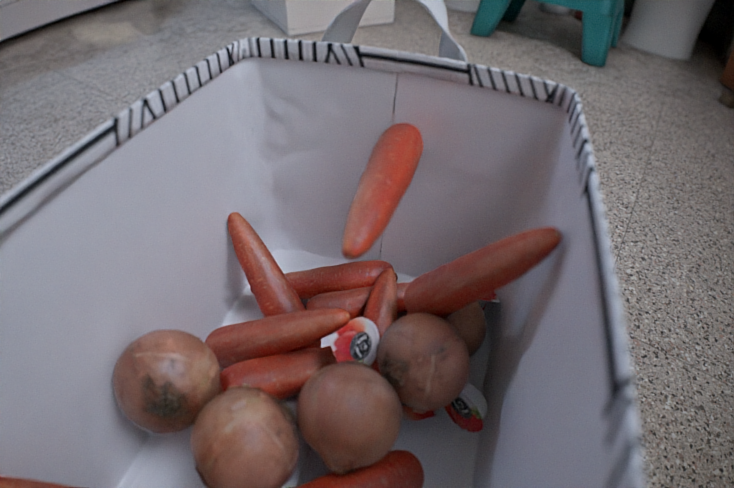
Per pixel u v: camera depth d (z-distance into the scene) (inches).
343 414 10.14
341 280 17.02
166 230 12.35
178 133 11.79
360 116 14.50
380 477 11.25
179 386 10.55
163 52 40.73
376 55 12.84
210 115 13.07
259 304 15.15
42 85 36.01
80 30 48.68
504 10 41.88
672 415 14.15
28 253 8.05
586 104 32.45
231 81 13.68
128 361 10.56
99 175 9.44
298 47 13.33
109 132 9.32
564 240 9.33
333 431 10.11
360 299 16.00
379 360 12.61
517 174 13.89
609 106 32.40
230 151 14.62
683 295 18.24
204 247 14.57
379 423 10.31
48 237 8.46
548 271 10.43
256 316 17.33
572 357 7.15
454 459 13.27
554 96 11.73
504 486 9.42
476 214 15.55
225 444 9.52
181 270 13.55
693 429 13.70
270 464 9.68
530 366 9.99
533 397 9.06
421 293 12.75
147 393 10.20
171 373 10.53
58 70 38.61
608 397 5.22
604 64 38.62
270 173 17.16
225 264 16.26
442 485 12.70
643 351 16.16
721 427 13.65
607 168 25.73
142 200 11.06
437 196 15.65
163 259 12.56
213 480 9.64
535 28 47.33
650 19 41.50
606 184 24.46
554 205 11.10
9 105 33.23
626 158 26.68
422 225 16.80
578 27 48.81
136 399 10.29
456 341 11.81
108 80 35.93
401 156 12.51
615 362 5.28
